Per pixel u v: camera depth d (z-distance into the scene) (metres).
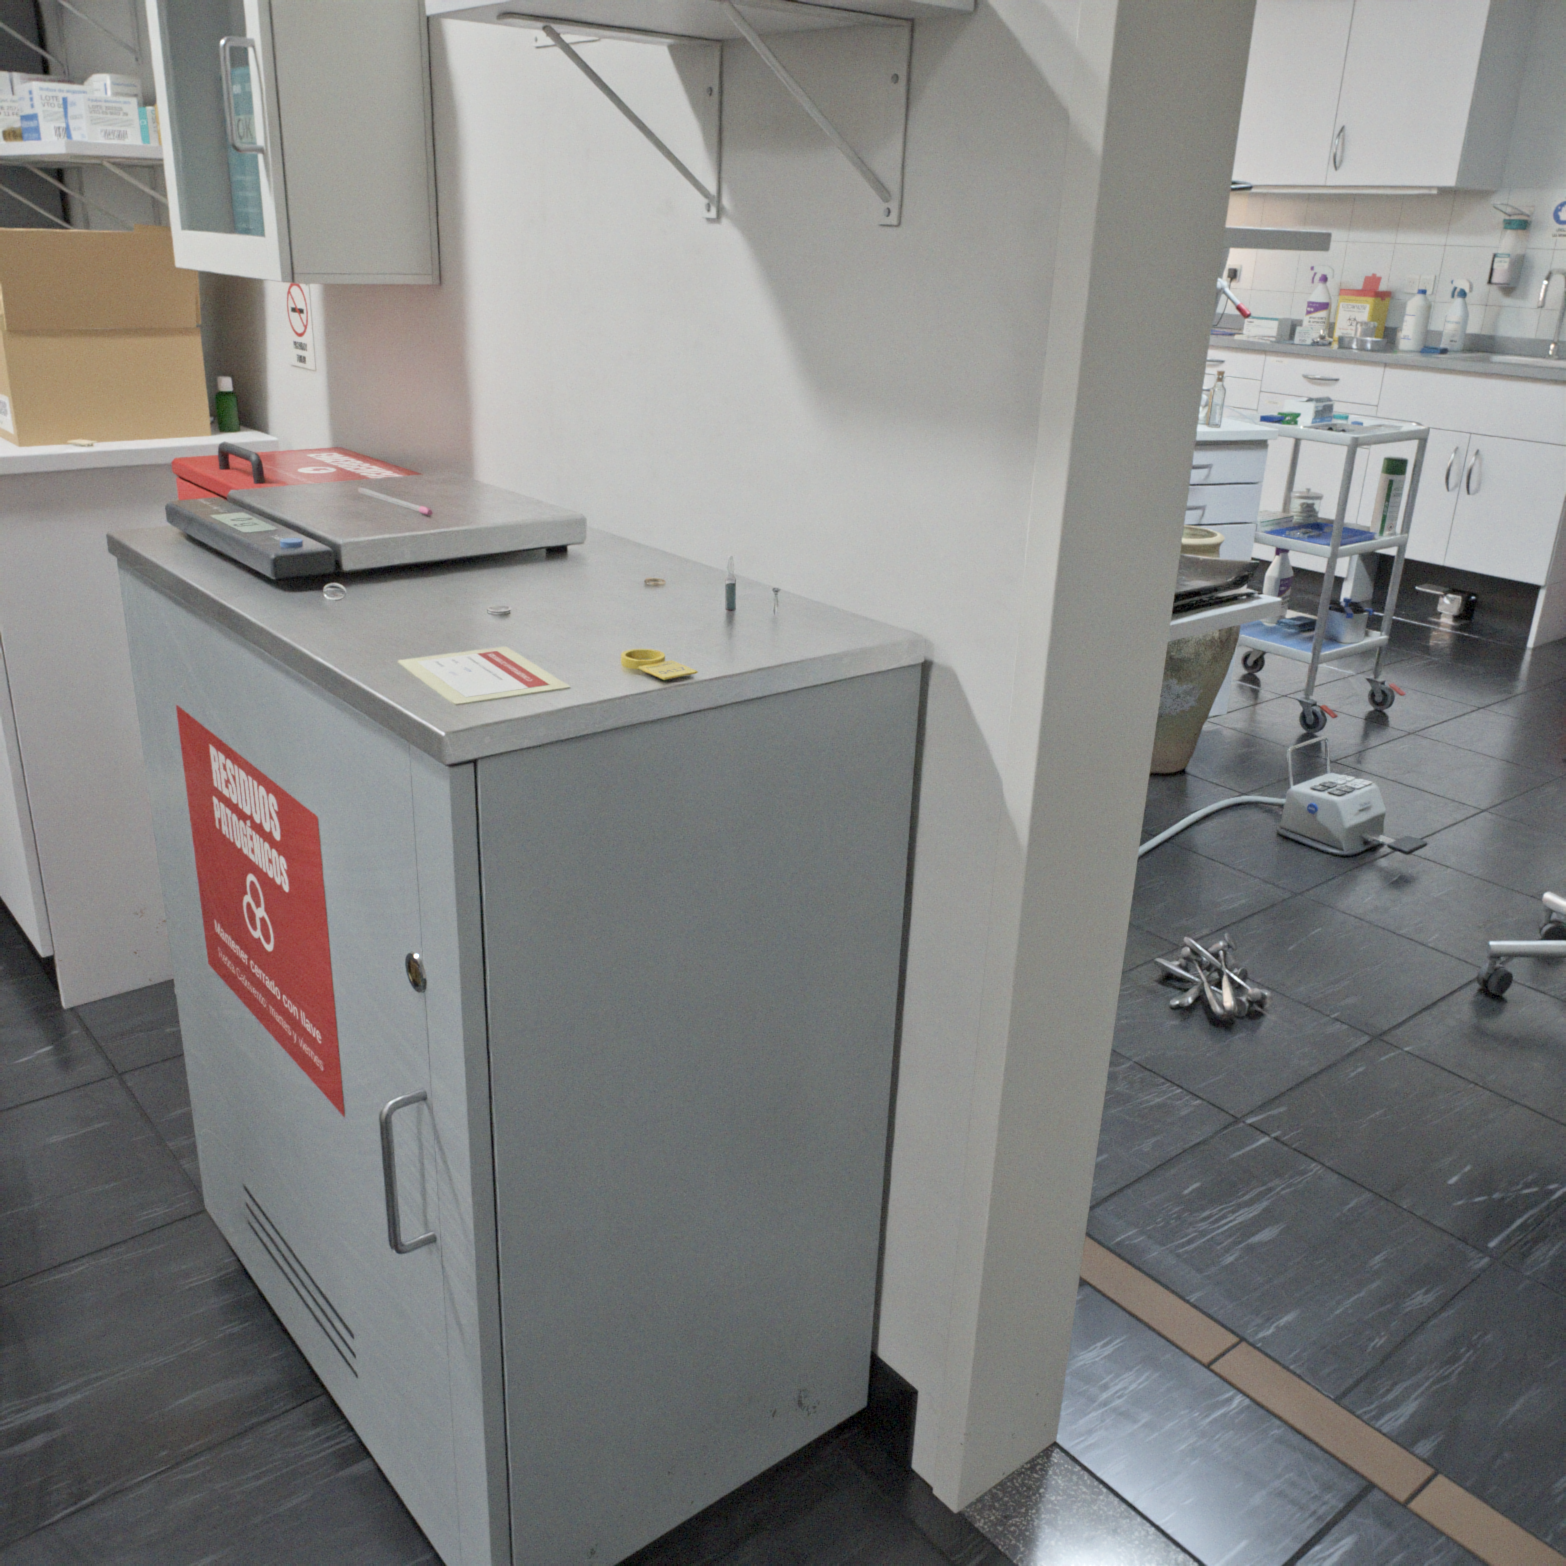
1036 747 1.185
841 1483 1.528
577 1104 1.154
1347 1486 1.549
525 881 1.053
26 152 2.137
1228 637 3.405
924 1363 1.493
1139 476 1.158
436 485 1.609
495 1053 1.084
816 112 1.112
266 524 1.407
